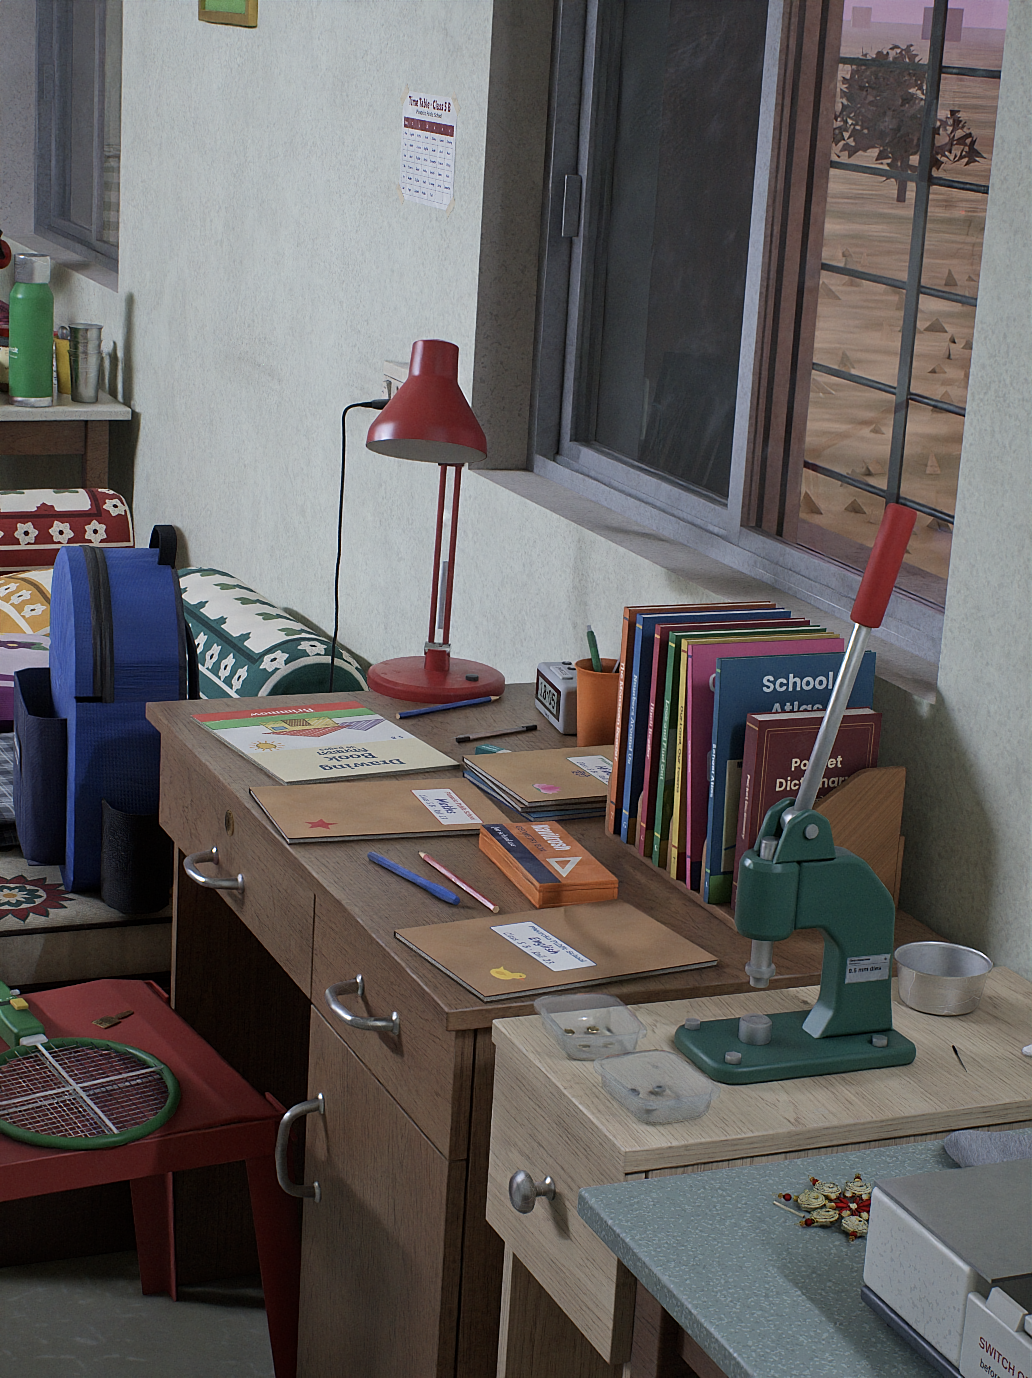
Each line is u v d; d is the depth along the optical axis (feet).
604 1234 6.005
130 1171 8.694
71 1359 10.000
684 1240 5.904
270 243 14.011
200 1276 10.638
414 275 12.036
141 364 16.609
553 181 11.239
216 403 15.104
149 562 10.649
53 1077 9.046
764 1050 6.787
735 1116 6.500
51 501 15.448
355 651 13.065
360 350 12.771
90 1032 9.518
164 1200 10.379
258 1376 9.958
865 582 6.604
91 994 9.848
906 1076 6.808
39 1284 10.553
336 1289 8.337
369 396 12.685
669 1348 6.043
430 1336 7.549
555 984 7.323
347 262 12.882
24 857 10.677
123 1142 8.612
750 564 9.727
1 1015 9.419
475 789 9.066
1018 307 7.538
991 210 7.641
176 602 10.518
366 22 12.458
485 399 11.489
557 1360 7.330
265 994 10.408
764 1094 6.642
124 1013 9.662
